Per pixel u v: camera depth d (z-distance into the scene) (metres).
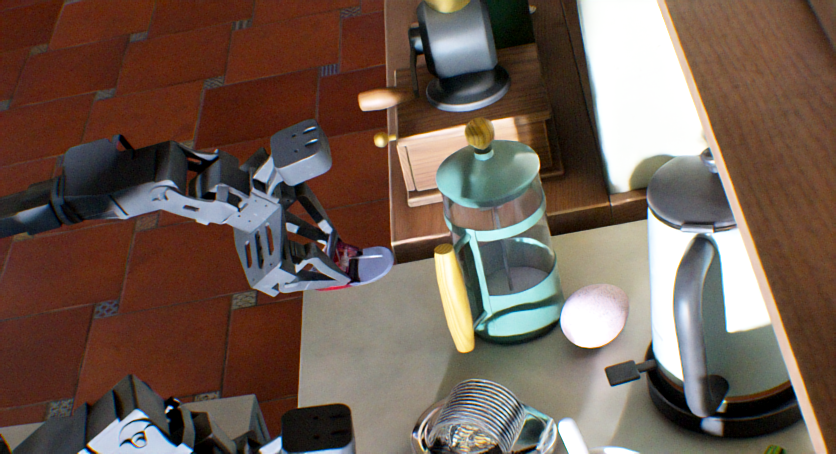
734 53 1.031
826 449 0.720
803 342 0.783
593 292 1.503
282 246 1.378
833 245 0.843
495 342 1.561
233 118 3.928
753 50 1.030
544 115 1.735
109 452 0.976
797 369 0.770
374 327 1.622
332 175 3.613
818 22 1.045
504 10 1.960
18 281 3.500
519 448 1.400
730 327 1.334
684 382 1.303
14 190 3.847
